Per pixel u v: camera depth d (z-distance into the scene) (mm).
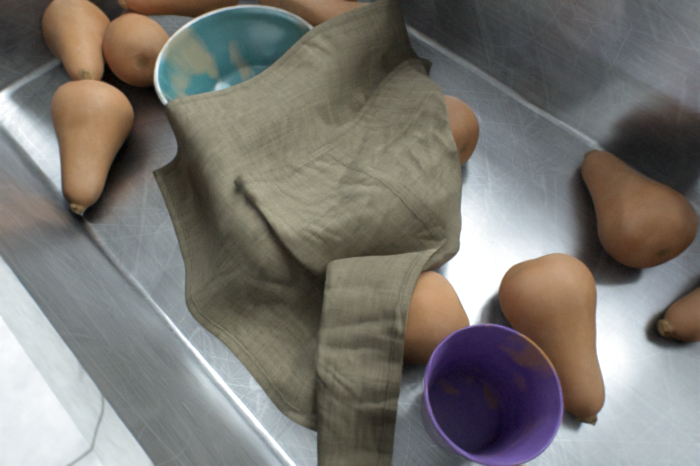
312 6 442
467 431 336
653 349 364
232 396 352
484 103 480
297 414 334
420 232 364
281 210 350
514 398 312
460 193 373
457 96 485
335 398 322
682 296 383
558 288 318
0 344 120
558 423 248
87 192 412
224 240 353
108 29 446
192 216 421
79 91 408
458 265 399
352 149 410
